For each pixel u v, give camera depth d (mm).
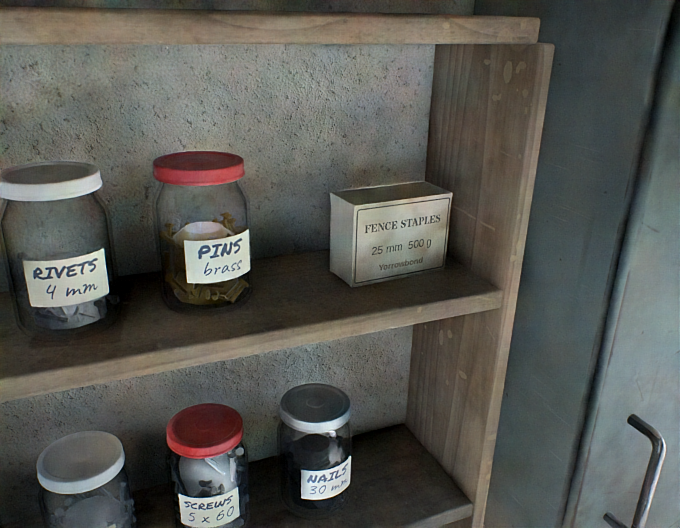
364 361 714
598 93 477
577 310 529
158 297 523
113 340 456
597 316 510
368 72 586
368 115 602
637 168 462
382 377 733
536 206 558
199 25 374
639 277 484
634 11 438
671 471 611
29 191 408
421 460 706
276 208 601
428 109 625
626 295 487
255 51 539
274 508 635
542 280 564
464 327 620
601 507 585
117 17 355
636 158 458
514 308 565
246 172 576
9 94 479
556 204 535
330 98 581
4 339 454
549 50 477
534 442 607
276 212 602
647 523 630
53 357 432
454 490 664
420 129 630
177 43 374
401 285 556
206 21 375
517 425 628
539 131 502
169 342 455
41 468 512
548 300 561
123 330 470
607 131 474
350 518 624
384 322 513
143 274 566
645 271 485
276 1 530
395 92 605
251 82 547
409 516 629
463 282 565
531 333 588
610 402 530
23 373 413
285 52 549
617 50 456
